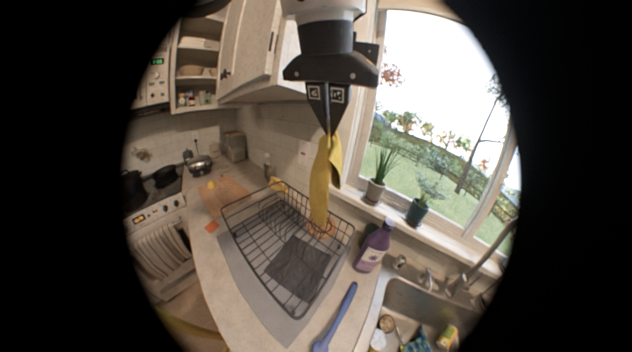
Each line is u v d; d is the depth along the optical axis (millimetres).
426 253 362
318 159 221
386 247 297
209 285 213
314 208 245
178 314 312
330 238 487
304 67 111
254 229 447
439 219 370
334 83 126
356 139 488
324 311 253
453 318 183
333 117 164
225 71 273
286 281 308
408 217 379
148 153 386
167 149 556
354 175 581
